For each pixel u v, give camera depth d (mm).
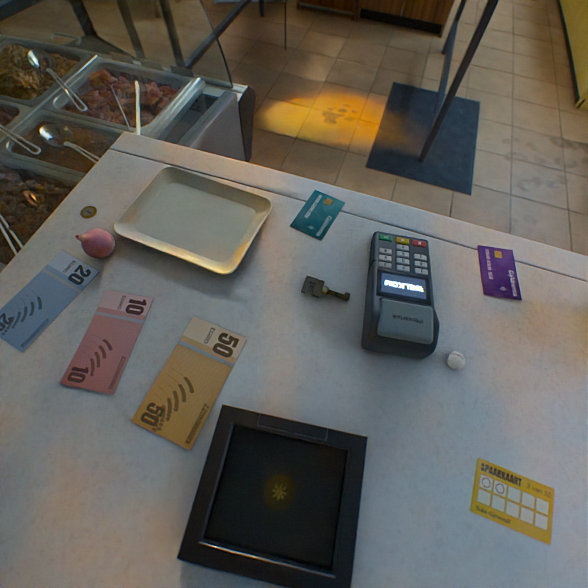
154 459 344
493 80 2266
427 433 365
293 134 1924
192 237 472
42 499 324
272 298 436
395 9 2428
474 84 2234
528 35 2589
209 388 380
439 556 314
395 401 380
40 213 702
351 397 381
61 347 396
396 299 393
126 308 421
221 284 443
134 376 383
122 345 399
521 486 343
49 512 319
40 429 353
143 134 810
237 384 383
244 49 2333
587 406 384
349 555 292
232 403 374
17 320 408
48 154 794
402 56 2363
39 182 756
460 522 327
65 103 890
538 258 481
